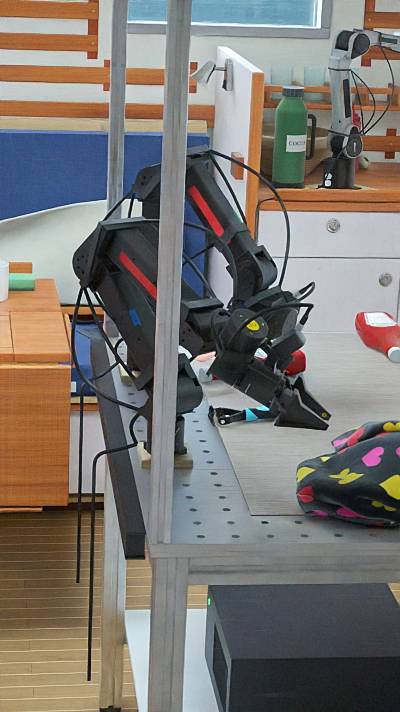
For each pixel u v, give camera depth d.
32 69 4.857
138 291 2.642
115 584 3.489
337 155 4.514
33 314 3.975
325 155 4.785
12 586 4.190
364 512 2.406
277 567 2.363
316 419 2.458
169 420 2.254
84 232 4.872
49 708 3.591
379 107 4.914
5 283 4.074
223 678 3.073
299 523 2.413
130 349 2.620
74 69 4.874
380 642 3.064
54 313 3.992
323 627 3.115
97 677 3.738
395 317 4.554
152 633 2.365
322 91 4.875
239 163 2.946
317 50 4.968
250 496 2.493
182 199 2.165
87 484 4.639
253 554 2.329
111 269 2.631
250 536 2.347
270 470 2.605
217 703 3.154
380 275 4.511
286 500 2.483
